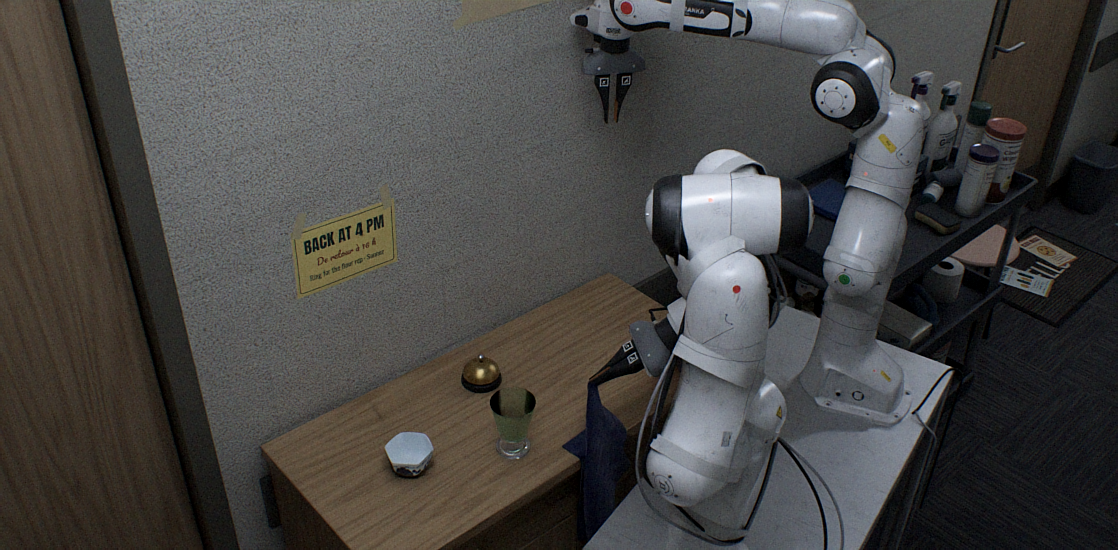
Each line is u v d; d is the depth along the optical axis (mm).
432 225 1957
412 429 1920
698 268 1252
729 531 1443
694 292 1262
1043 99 4040
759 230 1265
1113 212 4451
